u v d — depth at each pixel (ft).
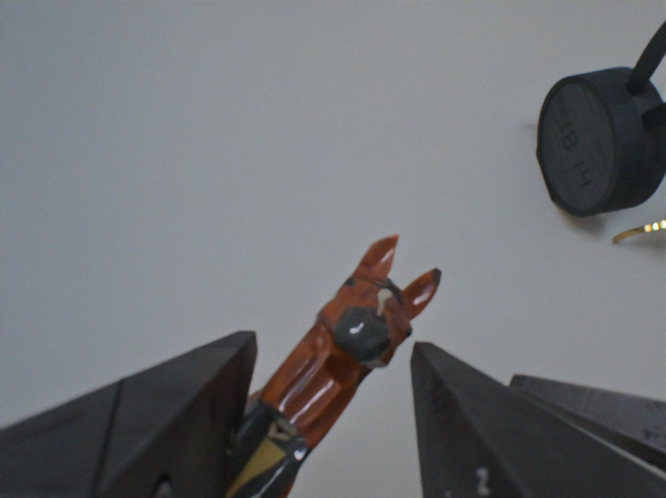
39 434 0.199
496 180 1.447
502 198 1.432
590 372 1.295
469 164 1.462
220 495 0.341
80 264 1.394
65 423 0.212
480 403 0.277
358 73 1.553
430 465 0.342
